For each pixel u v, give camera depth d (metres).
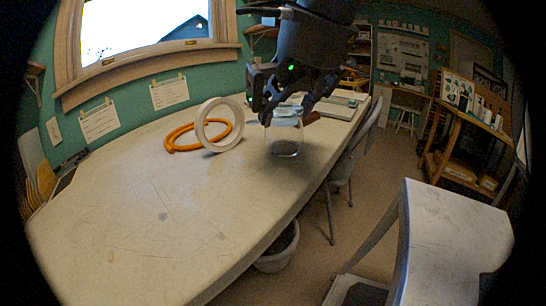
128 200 0.166
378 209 0.907
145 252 0.104
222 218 0.154
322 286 0.547
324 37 0.096
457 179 0.667
